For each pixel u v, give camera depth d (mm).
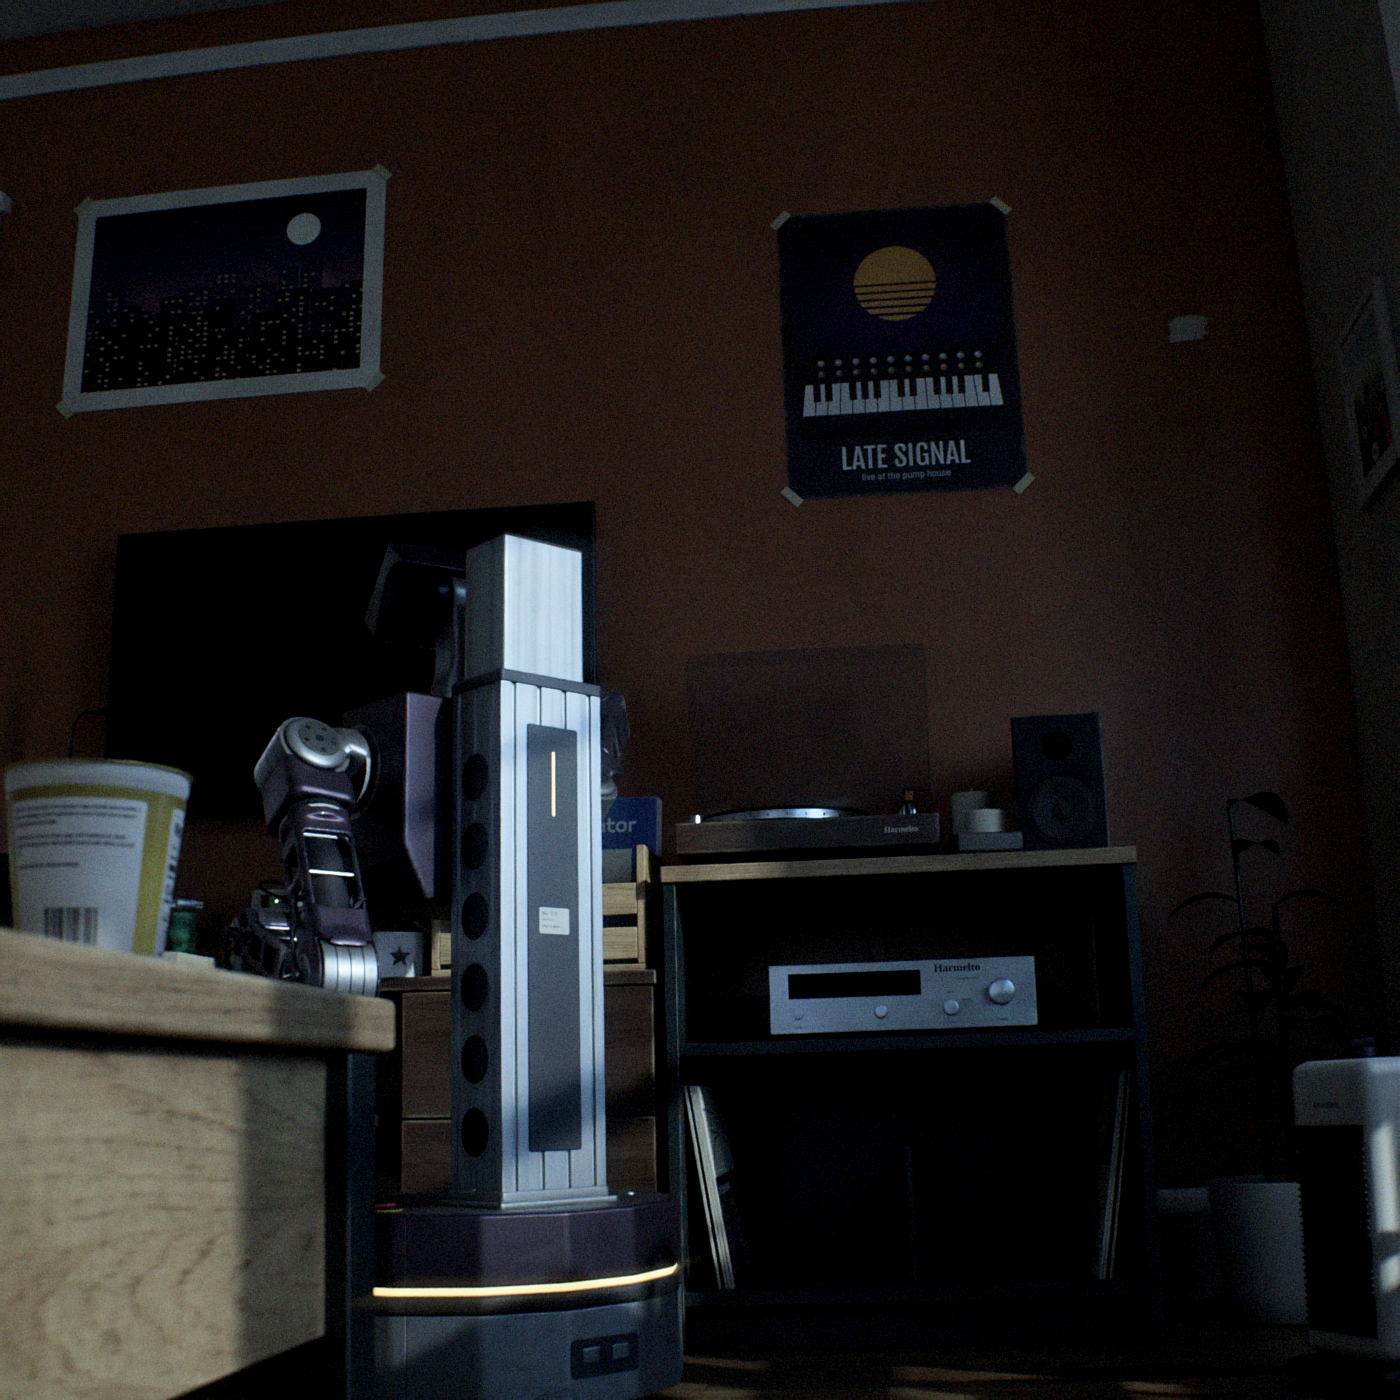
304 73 3529
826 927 3012
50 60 3617
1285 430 3118
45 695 3278
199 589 3211
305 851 1989
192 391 3385
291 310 3402
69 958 501
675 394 3268
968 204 3286
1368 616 2875
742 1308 2485
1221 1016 2902
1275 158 3242
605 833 2911
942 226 3282
